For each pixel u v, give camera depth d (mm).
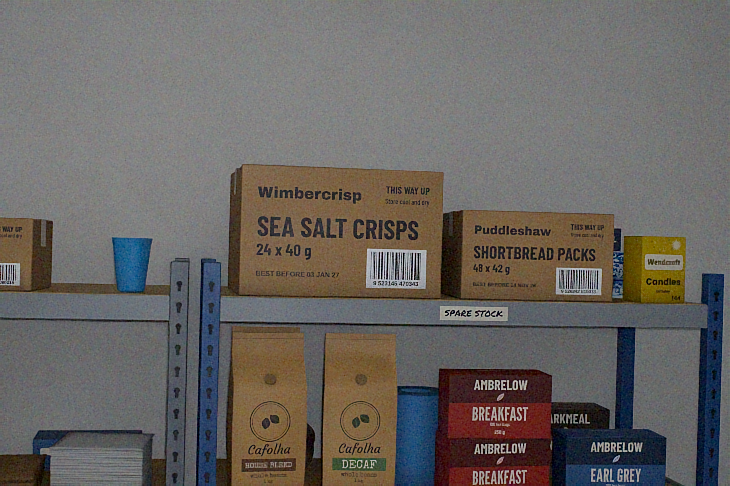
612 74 2541
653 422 2560
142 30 2367
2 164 2320
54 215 2338
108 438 2021
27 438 2330
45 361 2335
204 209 2390
